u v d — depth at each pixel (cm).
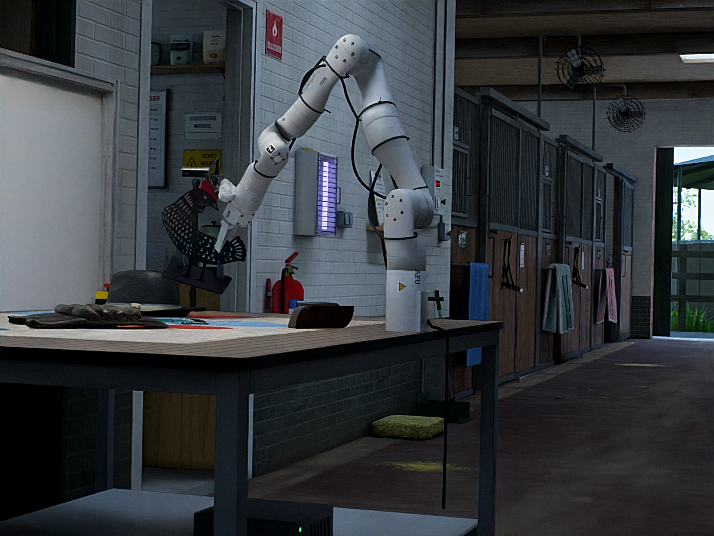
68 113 406.8
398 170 319.2
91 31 456.7
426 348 315.4
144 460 630.7
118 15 474.6
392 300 312.0
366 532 365.6
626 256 1880.3
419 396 846.7
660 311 1978.2
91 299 422.2
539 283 1275.9
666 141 1936.1
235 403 214.4
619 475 632.0
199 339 259.6
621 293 1835.4
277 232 624.7
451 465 653.6
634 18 1398.9
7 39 445.0
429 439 751.3
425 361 879.2
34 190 390.1
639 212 1947.6
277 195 623.7
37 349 225.1
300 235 653.6
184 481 587.4
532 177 1247.3
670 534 490.7
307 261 663.7
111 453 425.8
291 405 646.9
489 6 1282.0
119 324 290.8
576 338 1466.0
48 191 397.3
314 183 641.4
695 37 1468.7
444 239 900.8
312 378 244.9
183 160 985.2
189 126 983.9
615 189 1827.7
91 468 463.3
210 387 215.8
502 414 889.5
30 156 387.7
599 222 1680.1
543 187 1303.0
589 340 1605.9
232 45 594.0
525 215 1220.0
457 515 521.0
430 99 877.1
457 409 833.7
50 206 398.5
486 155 1026.0
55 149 400.4
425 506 539.3
